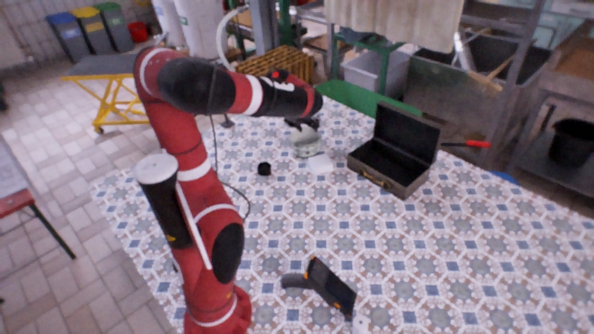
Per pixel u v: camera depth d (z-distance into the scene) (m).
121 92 4.104
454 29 1.608
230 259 0.835
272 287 1.124
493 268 1.135
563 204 2.427
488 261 1.156
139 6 5.361
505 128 2.337
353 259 1.189
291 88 0.845
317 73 4.216
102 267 2.227
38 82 4.432
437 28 1.629
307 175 1.532
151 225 1.356
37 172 3.016
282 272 1.164
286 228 1.308
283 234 1.287
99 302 2.041
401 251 1.203
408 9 1.683
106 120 3.630
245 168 1.591
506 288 1.080
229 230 0.848
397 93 3.481
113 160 3.090
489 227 1.263
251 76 0.756
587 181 2.290
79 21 4.542
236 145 1.732
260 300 1.092
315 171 1.521
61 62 4.910
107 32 4.932
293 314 1.051
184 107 0.648
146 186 0.654
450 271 1.135
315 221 1.327
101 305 2.026
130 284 2.121
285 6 3.634
